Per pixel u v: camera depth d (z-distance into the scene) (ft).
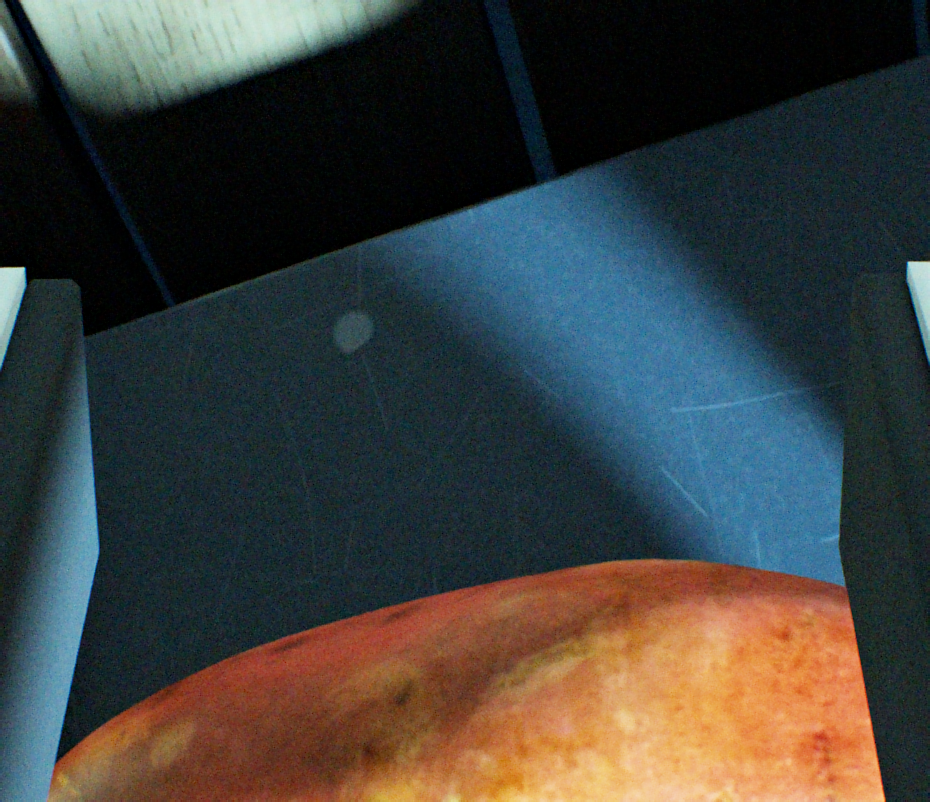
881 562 0.293
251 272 2.310
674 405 1.796
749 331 1.806
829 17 2.205
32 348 0.304
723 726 1.398
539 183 1.885
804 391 1.781
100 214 2.207
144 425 1.871
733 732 1.397
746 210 1.842
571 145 2.268
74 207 2.183
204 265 2.287
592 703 1.404
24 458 0.285
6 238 2.194
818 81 2.272
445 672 1.449
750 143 1.862
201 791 1.515
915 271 0.315
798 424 1.773
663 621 1.429
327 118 2.166
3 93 2.050
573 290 1.845
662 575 1.463
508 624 1.453
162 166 2.167
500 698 1.422
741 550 1.747
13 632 0.273
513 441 1.810
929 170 1.826
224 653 1.791
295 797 1.474
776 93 2.273
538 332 1.838
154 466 1.857
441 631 1.478
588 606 1.444
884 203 1.824
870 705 0.302
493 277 1.861
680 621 1.429
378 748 1.449
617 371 1.814
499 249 1.869
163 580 1.821
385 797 1.439
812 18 2.201
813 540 1.739
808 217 1.831
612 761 1.392
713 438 1.781
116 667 1.803
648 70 2.209
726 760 1.391
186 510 1.838
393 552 1.796
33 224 2.188
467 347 1.844
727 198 1.849
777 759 1.395
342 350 1.863
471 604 1.494
